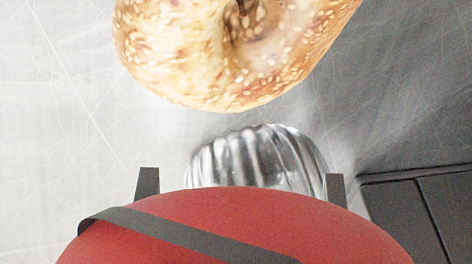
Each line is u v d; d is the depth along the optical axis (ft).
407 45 1.254
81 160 1.302
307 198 0.580
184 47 0.984
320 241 0.539
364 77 1.291
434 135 1.450
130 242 0.545
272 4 1.014
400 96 1.346
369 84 1.307
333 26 1.036
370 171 1.494
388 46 1.247
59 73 1.149
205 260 0.516
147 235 0.545
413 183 1.498
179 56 0.990
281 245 0.528
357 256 0.540
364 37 1.221
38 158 1.277
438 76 1.327
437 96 1.367
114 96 1.207
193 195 0.574
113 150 1.300
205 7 0.949
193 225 0.543
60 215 1.401
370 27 1.207
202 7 0.948
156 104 1.239
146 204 0.578
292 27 1.018
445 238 1.445
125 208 0.564
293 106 1.310
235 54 1.043
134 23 0.968
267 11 1.023
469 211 1.481
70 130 1.243
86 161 1.307
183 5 0.943
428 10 1.205
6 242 1.428
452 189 1.501
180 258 0.520
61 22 1.079
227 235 0.533
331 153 1.427
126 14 0.969
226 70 1.039
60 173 1.316
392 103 1.356
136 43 0.984
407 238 1.435
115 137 1.277
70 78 1.160
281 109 1.309
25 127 1.217
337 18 1.022
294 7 1.000
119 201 1.406
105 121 1.244
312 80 1.271
